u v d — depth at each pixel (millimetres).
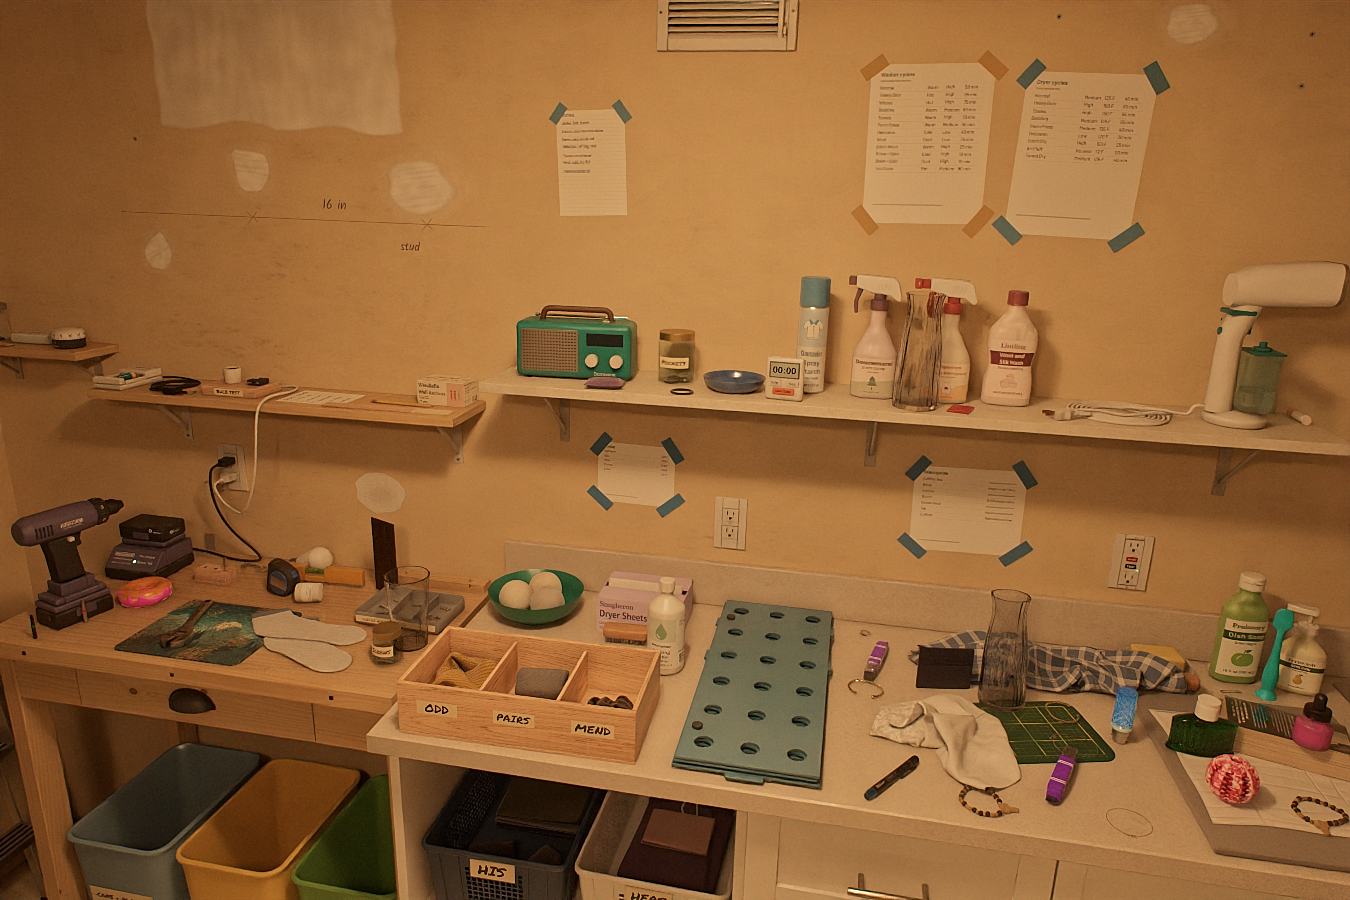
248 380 1943
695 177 1747
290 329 2014
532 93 1767
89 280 2085
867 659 1757
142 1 1877
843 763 1436
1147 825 1313
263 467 2127
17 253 2105
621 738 1408
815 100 1666
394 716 1529
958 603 1853
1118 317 1662
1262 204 1566
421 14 1769
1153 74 1545
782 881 1433
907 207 1683
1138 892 1313
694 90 1704
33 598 2381
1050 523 1789
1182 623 1771
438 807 1717
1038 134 1606
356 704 1619
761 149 1709
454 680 1503
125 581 2029
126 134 1966
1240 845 1259
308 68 1843
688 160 1741
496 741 1453
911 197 1677
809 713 1526
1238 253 1594
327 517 2129
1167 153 1574
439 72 1792
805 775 1366
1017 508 1793
